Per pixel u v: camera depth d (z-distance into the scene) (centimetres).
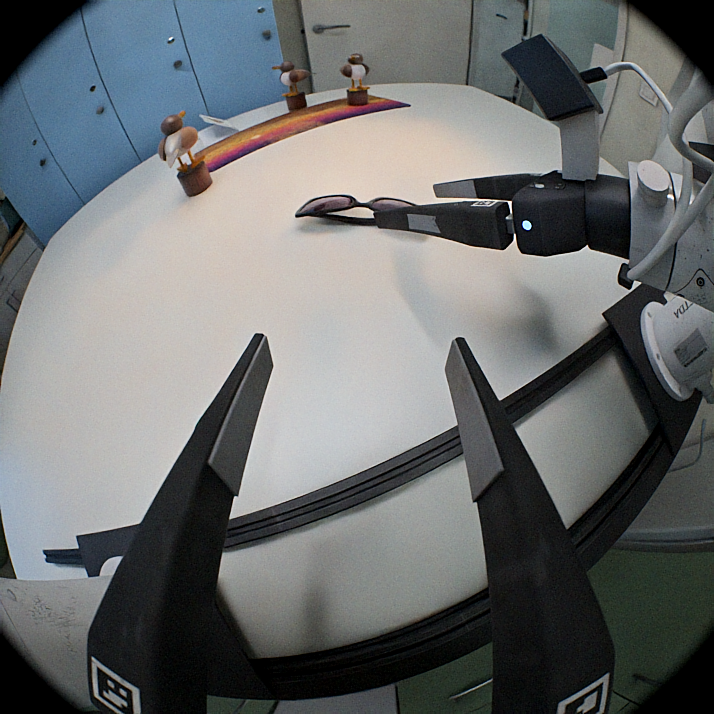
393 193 33.0
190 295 28.1
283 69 42.8
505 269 26.8
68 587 6.0
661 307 19.8
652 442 16.0
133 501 18.9
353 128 44.7
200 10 21.7
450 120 46.9
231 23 32.5
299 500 17.3
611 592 36.5
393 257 28.0
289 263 28.6
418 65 85.9
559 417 20.1
